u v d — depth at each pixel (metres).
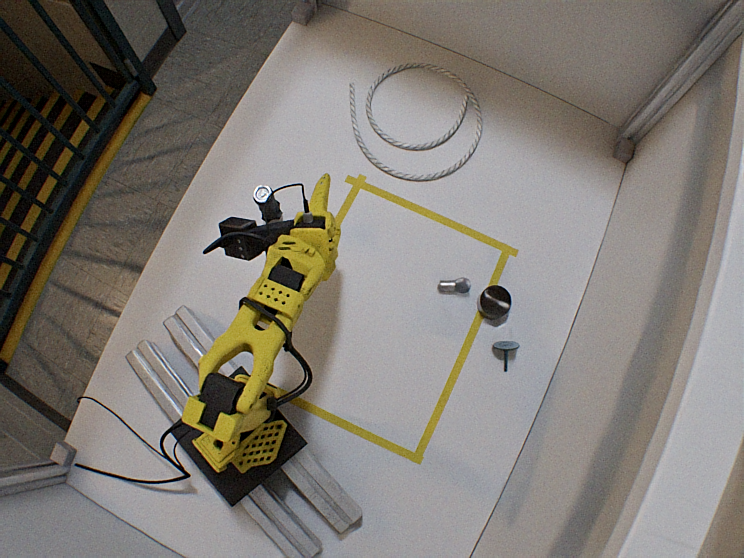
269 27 1.817
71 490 0.721
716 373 0.185
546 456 0.643
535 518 0.574
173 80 1.773
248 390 0.486
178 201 1.677
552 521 0.525
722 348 0.187
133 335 0.785
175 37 1.778
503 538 0.637
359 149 0.848
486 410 0.765
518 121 0.861
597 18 0.660
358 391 0.771
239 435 0.645
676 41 0.617
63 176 1.889
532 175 0.841
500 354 0.782
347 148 0.848
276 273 0.563
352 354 0.782
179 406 0.731
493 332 0.789
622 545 0.174
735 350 0.187
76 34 1.599
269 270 0.565
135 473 0.741
